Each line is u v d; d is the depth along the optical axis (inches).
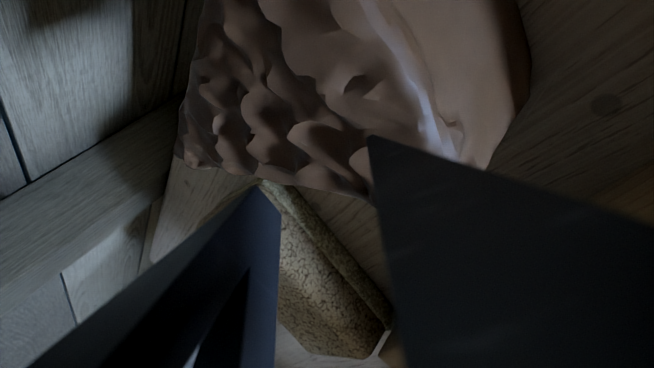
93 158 12.57
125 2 9.40
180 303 2.37
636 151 5.24
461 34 3.95
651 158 5.20
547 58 5.10
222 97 4.50
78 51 9.39
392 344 9.33
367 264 10.02
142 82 12.31
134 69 11.52
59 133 11.06
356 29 3.13
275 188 9.25
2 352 21.21
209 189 12.01
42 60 8.80
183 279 2.44
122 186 12.58
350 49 3.30
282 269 9.18
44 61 8.86
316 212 9.80
